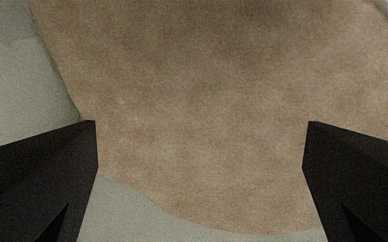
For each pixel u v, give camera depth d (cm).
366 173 7.3
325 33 10.1
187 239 17.0
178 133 12.8
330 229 8.7
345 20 9.8
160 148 13.3
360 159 7.5
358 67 10.4
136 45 11.5
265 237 15.8
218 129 12.4
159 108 12.5
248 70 11.1
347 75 10.6
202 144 12.8
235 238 16.3
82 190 9.0
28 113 15.9
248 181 13.2
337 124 11.4
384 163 6.9
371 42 10.0
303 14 10.0
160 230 17.2
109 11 11.2
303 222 13.6
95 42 11.8
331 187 8.6
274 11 10.1
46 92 15.1
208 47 11.0
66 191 8.0
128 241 18.0
